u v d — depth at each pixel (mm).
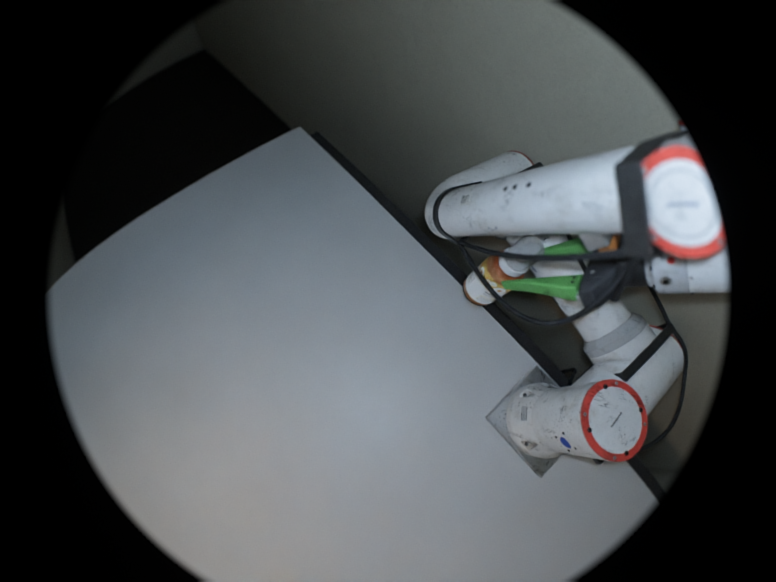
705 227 159
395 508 518
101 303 621
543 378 609
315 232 723
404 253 717
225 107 1971
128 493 481
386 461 548
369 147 1321
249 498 507
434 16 672
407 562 484
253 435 549
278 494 514
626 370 411
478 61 675
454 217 433
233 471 522
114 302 624
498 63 641
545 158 711
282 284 667
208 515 488
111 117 1934
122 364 576
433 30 705
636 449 365
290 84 1511
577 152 636
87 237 1527
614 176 215
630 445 367
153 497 487
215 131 1874
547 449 495
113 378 563
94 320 605
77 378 552
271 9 1162
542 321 362
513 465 556
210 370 588
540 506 529
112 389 554
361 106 1168
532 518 520
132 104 1987
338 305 657
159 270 661
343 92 1198
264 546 477
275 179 777
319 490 522
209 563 453
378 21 812
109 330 600
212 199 743
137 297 633
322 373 601
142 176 1708
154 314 622
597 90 516
